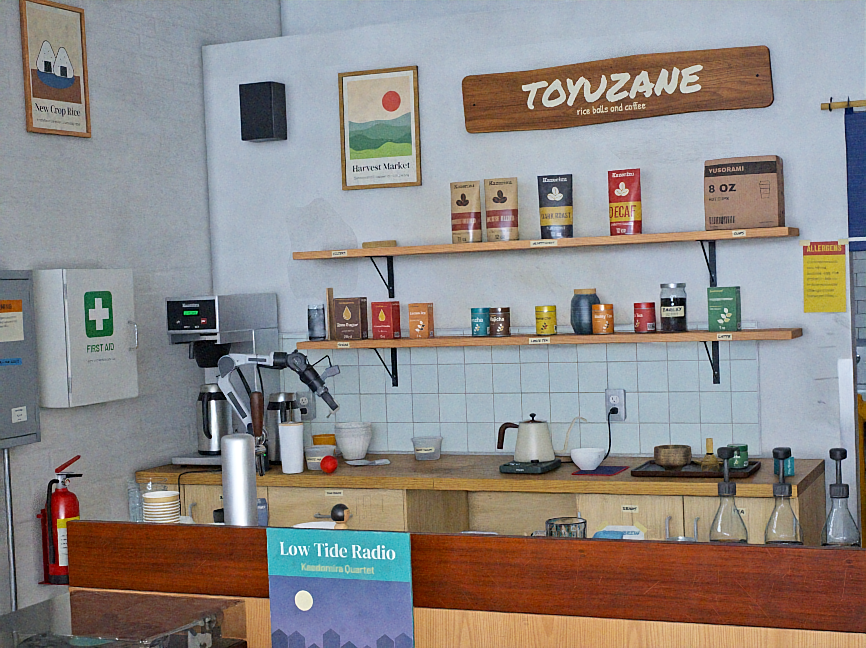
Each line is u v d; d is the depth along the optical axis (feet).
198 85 18.741
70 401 15.457
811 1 15.733
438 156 17.581
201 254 18.712
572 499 17.058
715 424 16.365
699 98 16.181
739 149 16.122
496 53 17.216
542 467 15.595
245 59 18.589
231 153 18.741
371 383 18.075
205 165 18.852
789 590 8.498
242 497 10.427
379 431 18.063
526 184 17.146
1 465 15.041
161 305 17.836
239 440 10.414
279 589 9.363
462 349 17.560
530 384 17.231
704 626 8.707
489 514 17.491
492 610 9.261
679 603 8.767
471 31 17.330
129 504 17.117
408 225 17.786
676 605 8.775
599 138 16.761
